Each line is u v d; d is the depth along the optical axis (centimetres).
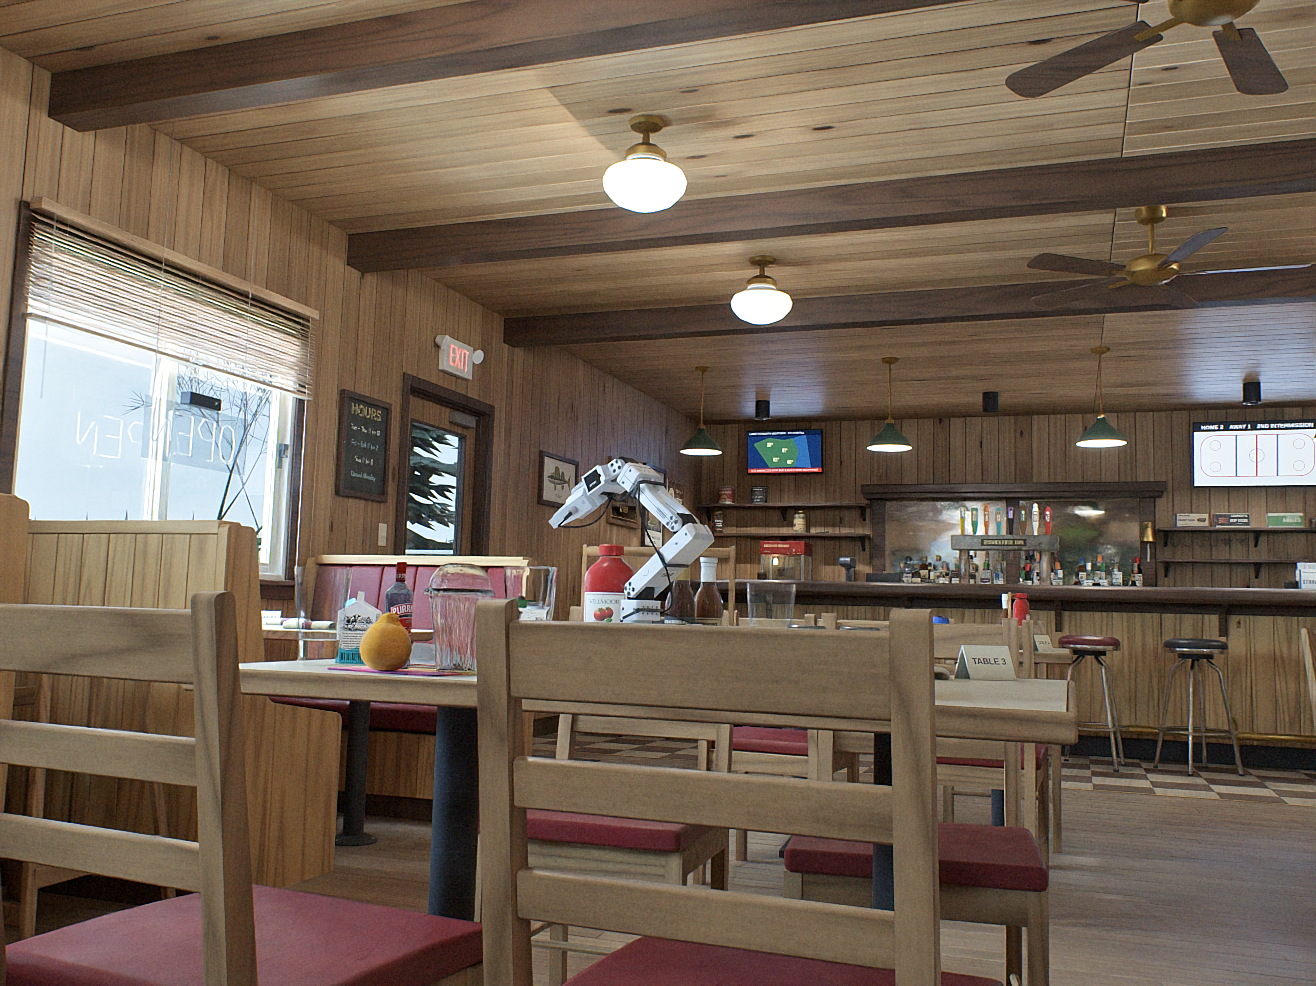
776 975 125.2
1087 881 384.9
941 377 879.7
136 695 329.5
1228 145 442.2
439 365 658.5
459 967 136.5
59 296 403.4
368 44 363.8
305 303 544.6
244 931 108.5
